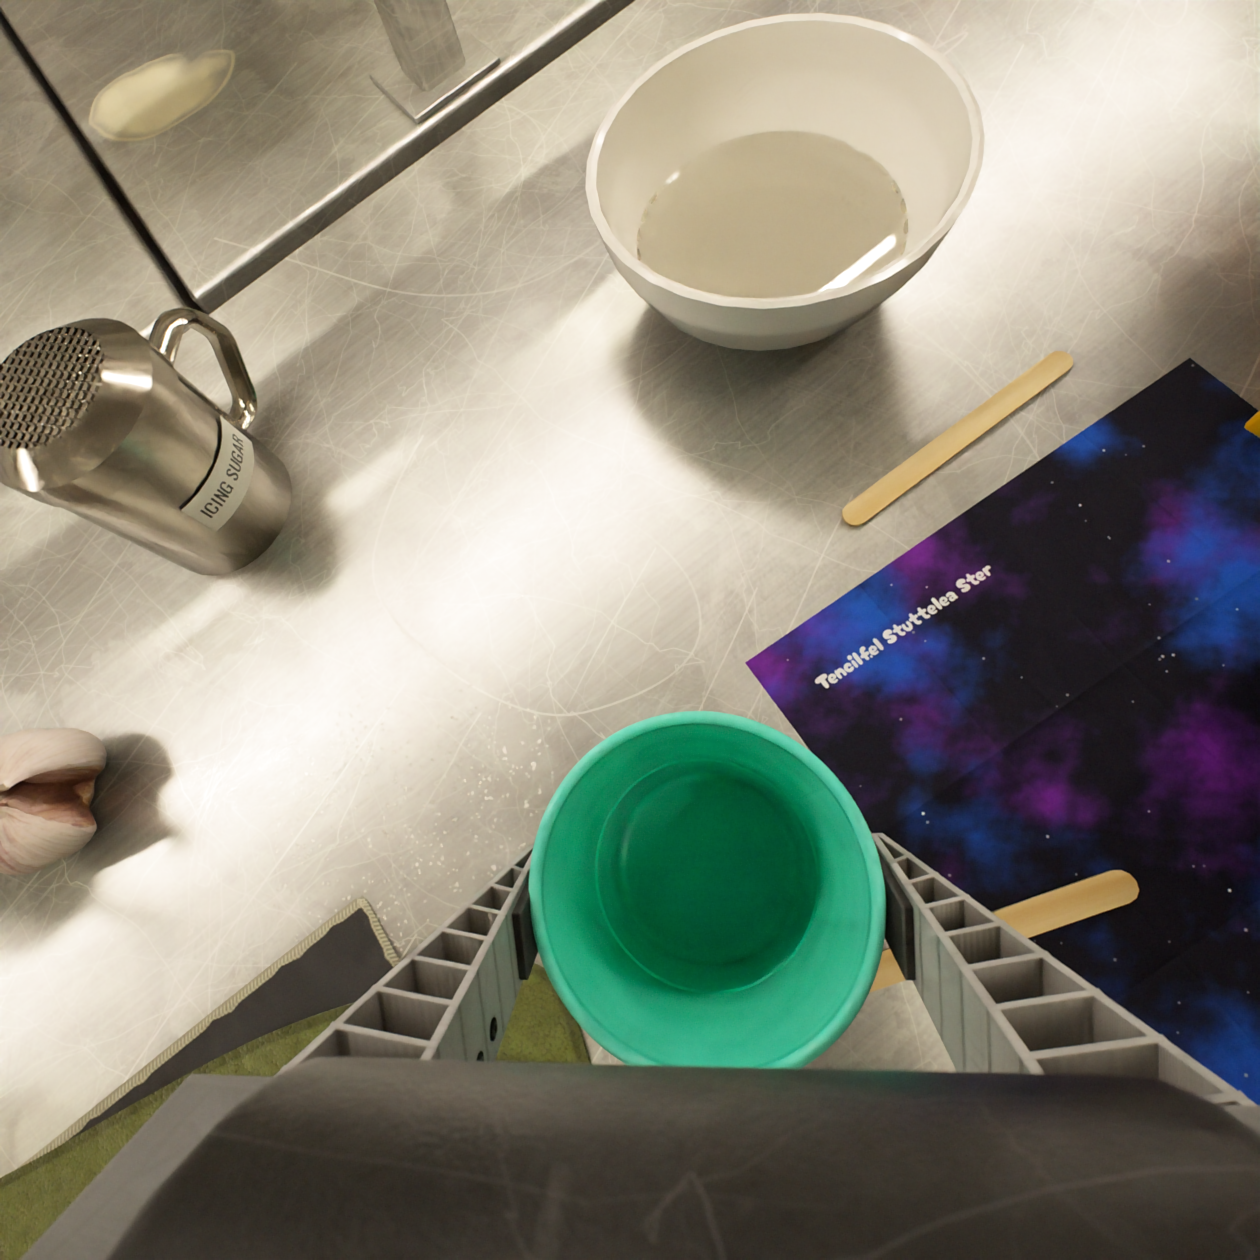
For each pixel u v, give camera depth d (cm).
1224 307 26.0
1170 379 25.5
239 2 44.1
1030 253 28.2
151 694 29.5
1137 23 30.8
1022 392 26.3
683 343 30.0
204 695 29.0
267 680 28.7
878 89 26.6
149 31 44.9
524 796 25.3
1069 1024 9.7
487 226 34.2
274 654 29.0
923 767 23.1
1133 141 29.0
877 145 27.5
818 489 26.8
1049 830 21.8
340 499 30.8
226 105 41.1
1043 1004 9.6
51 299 38.6
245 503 28.3
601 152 26.1
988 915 12.0
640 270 23.8
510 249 33.4
